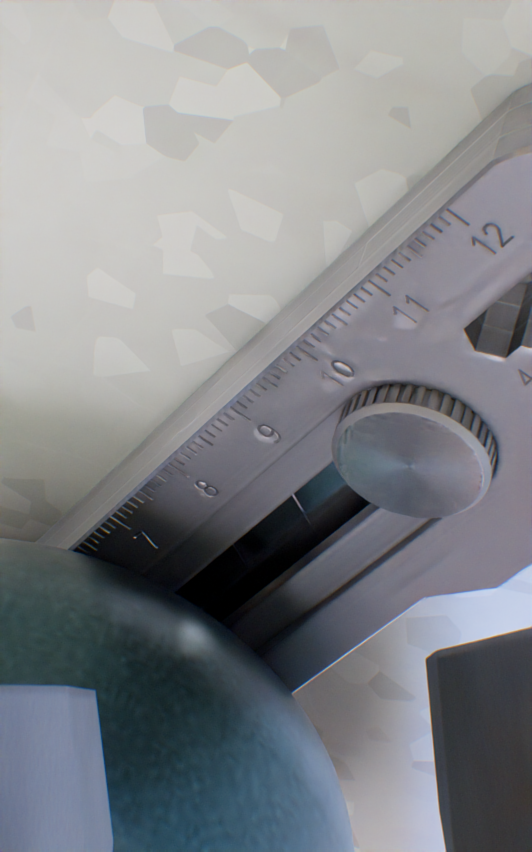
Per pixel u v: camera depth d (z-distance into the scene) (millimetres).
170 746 189
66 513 220
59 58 181
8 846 117
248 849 190
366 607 205
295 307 190
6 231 196
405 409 182
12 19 179
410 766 234
